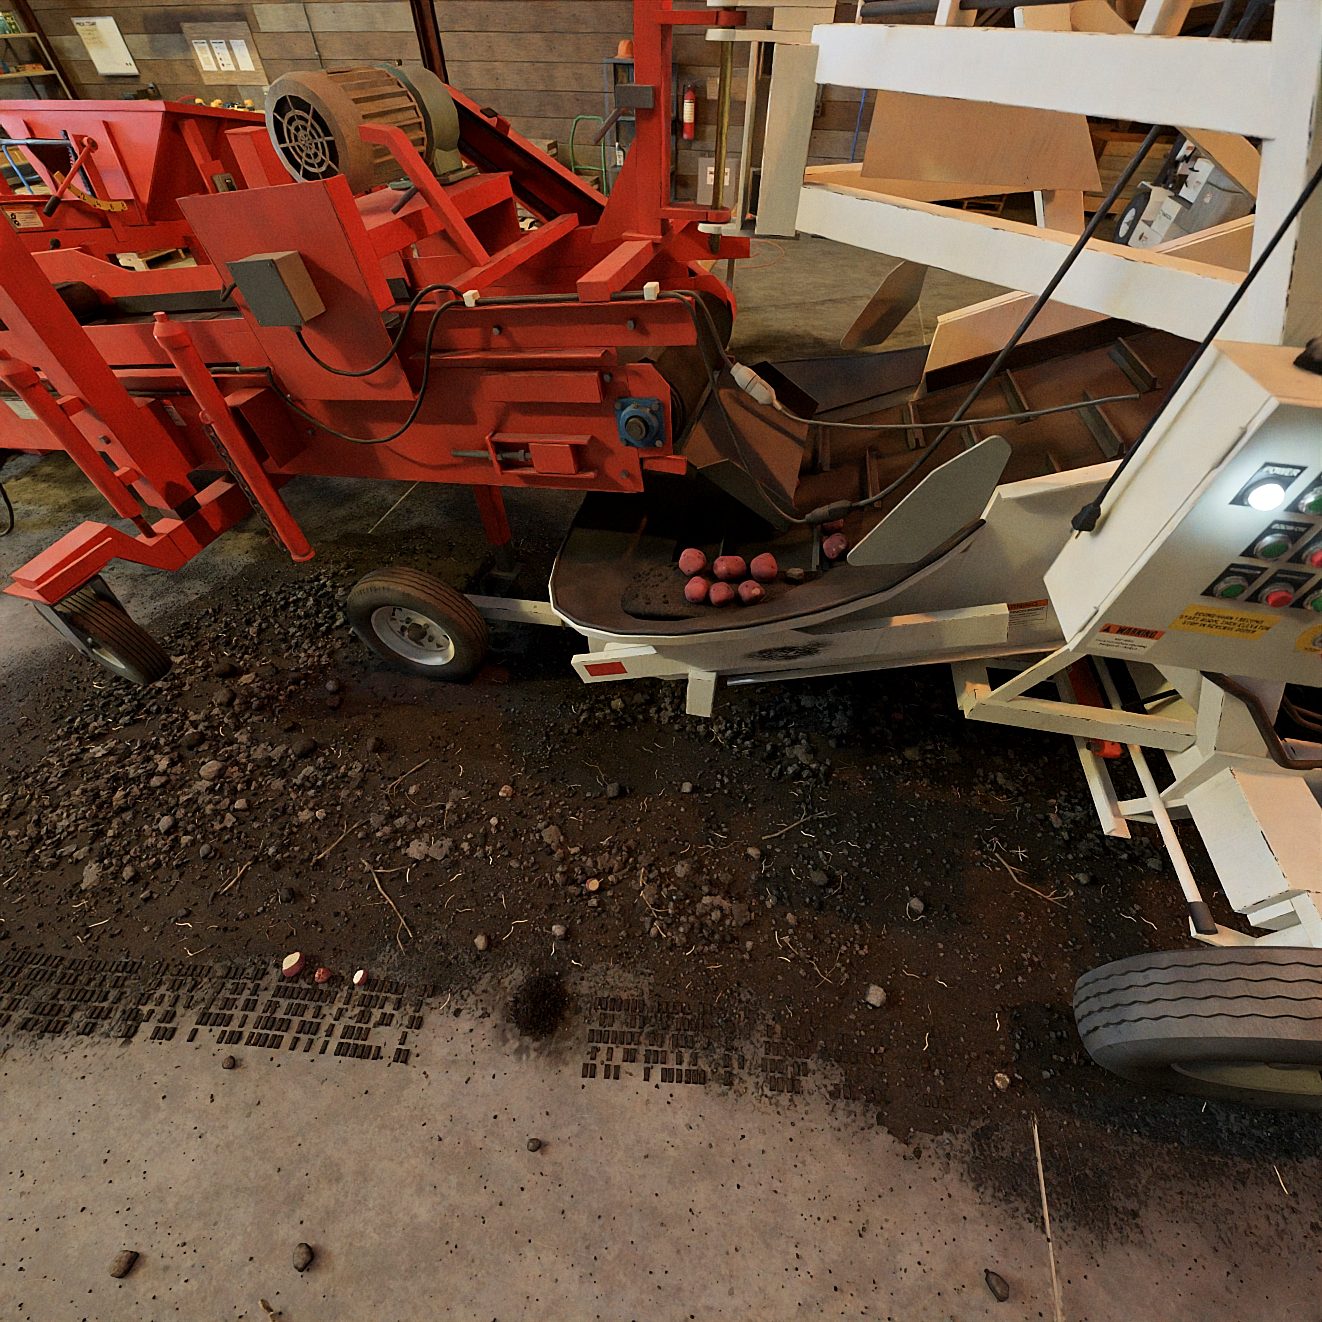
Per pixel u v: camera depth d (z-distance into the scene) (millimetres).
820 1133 1390
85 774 2000
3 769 2024
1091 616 874
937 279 5890
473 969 1624
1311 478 654
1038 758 2069
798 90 1051
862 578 1311
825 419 2084
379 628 2143
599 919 1715
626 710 2222
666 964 1635
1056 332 1739
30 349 1461
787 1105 1427
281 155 1294
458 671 2209
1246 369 660
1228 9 627
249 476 1622
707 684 1631
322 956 1640
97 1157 1339
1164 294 827
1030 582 1313
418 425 1549
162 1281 1207
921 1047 1507
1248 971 1055
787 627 1276
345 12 6597
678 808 1952
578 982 1606
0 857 1812
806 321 5029
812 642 1462
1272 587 761
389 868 1806
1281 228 595
